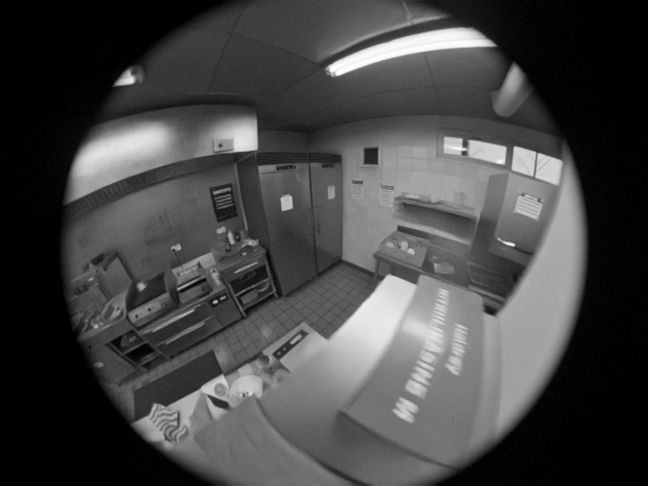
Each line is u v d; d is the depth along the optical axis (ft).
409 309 0.518
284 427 0.287
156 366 2.842
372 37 0.953
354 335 0.652
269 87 2.454
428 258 4.691
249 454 0.169
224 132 2.870
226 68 1.343
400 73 1.786
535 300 0.255
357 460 0.177
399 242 5.822
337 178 7.173
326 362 0.537
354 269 9.299
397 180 5.675
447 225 4.831
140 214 3.212
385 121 4.819
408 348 0.377
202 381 3.106
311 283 8.327
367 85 2.541
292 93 2.958
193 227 5.148
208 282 4.601
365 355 0.552
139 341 2.419
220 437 0.194
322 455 0.201
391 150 5.277
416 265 4.391
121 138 1.015
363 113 4.584
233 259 5.255
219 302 4.858
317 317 6.267
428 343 0.374
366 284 8.016
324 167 6.343
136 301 2.707
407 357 0.350
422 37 0.652
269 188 4.854
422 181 4.952
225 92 2.128
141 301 2.775
